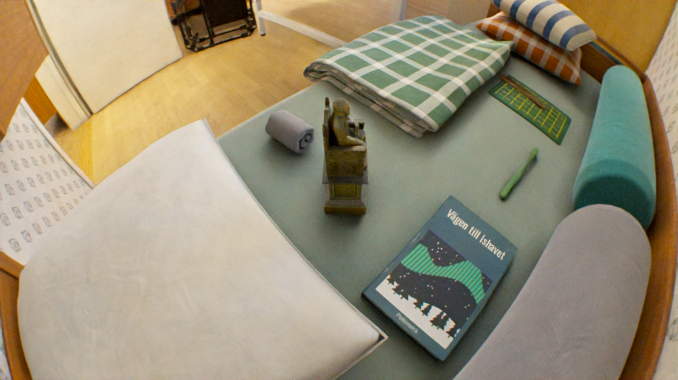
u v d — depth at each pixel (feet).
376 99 1.841
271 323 0.816
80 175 3.041
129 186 1.070
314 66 2.164
